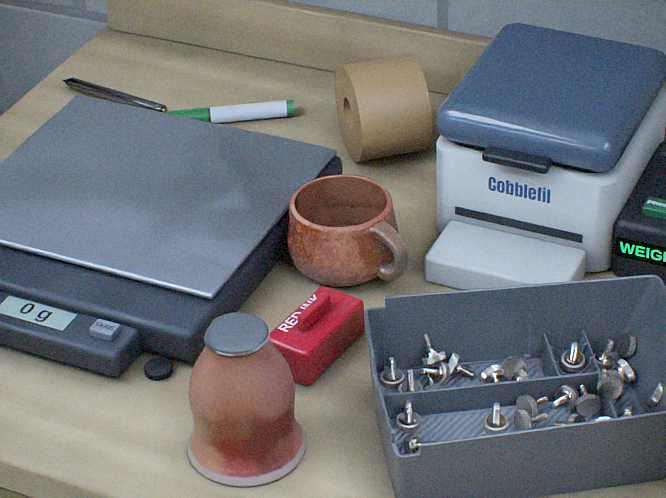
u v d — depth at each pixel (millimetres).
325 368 1419
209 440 1305
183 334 1409
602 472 1284
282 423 1301
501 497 1284
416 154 1694
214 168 1594
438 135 1721
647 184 1528
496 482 1272
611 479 1291
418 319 1392
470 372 1397
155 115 1677
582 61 1550
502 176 1501
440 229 1568
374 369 1320
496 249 1509
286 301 1504
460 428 1352
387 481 1312
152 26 1903
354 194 1546
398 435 1348
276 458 1312
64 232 1516
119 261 1477
